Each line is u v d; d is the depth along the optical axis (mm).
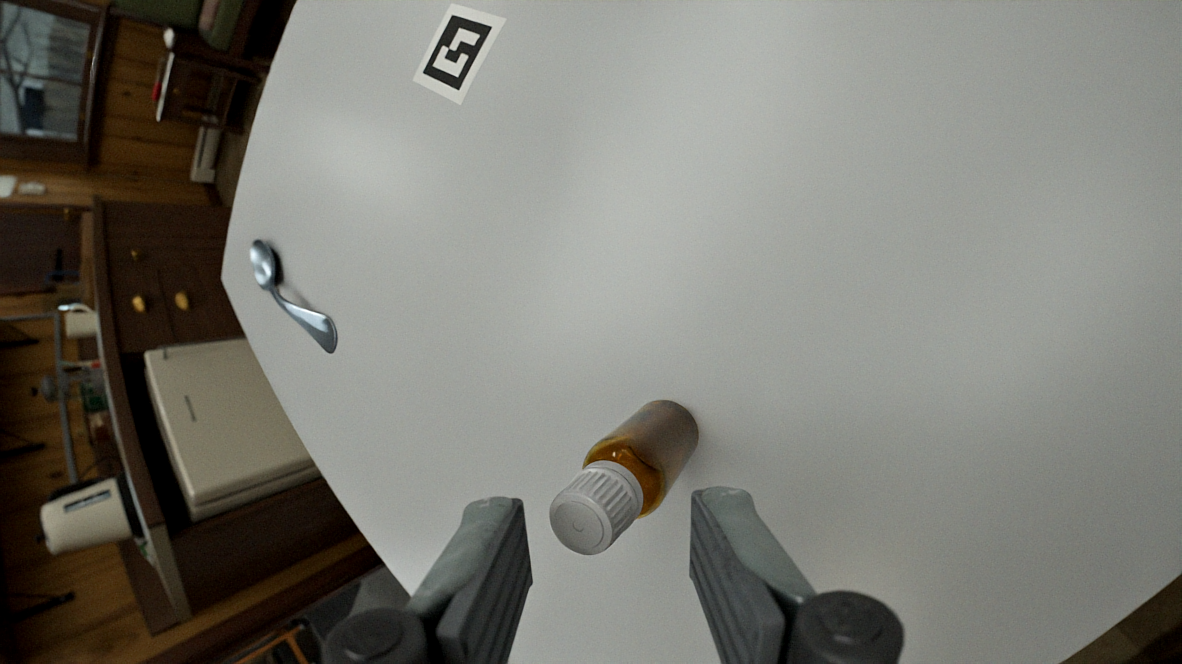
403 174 224
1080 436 90
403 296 232
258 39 1973
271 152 316
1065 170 85
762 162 136
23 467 651
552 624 209
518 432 202
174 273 1024
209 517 681
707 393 156
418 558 261
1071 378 91
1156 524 73
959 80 99
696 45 141
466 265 206
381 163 233
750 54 132
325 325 277
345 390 277
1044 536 96
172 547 585
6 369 760
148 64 1610
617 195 164
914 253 115
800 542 143
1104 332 84
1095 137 78
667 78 148
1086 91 77
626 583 182
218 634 742
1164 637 397
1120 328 81
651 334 164
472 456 219
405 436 247
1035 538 98
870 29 110
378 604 1804
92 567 640
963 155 103
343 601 2029
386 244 236
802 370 138
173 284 990
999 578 104
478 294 204
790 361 140
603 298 172
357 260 253
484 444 214
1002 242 100
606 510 95
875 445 127
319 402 301
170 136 1988
